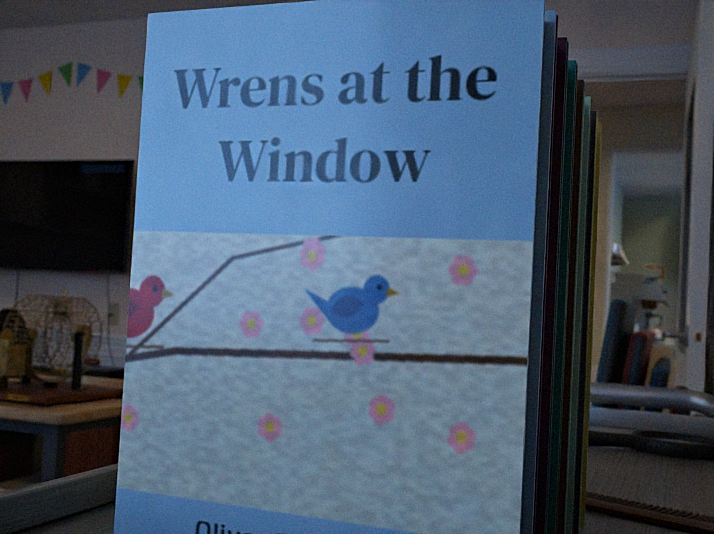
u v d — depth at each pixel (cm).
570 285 41.6
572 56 368.4
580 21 370.2
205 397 33.6
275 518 32.3
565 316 38.9
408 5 31.7
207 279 33.9
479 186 30.3
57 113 464.6
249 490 32.7
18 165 450.8
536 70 29.9
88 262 431.7
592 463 72.4
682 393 101.5
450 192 30.7
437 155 31.0
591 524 51.2
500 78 30.3
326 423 31.8
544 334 35.3
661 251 990.0
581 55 367.1
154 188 35.0
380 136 31.8
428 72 31.3
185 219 34.4
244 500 32.8
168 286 34.5
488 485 29.6
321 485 31.7
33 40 473.3
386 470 30.9
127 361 35.0
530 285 29.5
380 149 31.7
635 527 51.0
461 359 30.2
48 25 469.8
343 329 31.8
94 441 388.6
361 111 32.1
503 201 30.0
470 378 30.0
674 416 94.8
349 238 31.9
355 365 31.6
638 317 805.4
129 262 442.8
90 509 48.2
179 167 34.7
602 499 56.6
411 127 31.4
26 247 445.8
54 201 441.3
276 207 33.1
